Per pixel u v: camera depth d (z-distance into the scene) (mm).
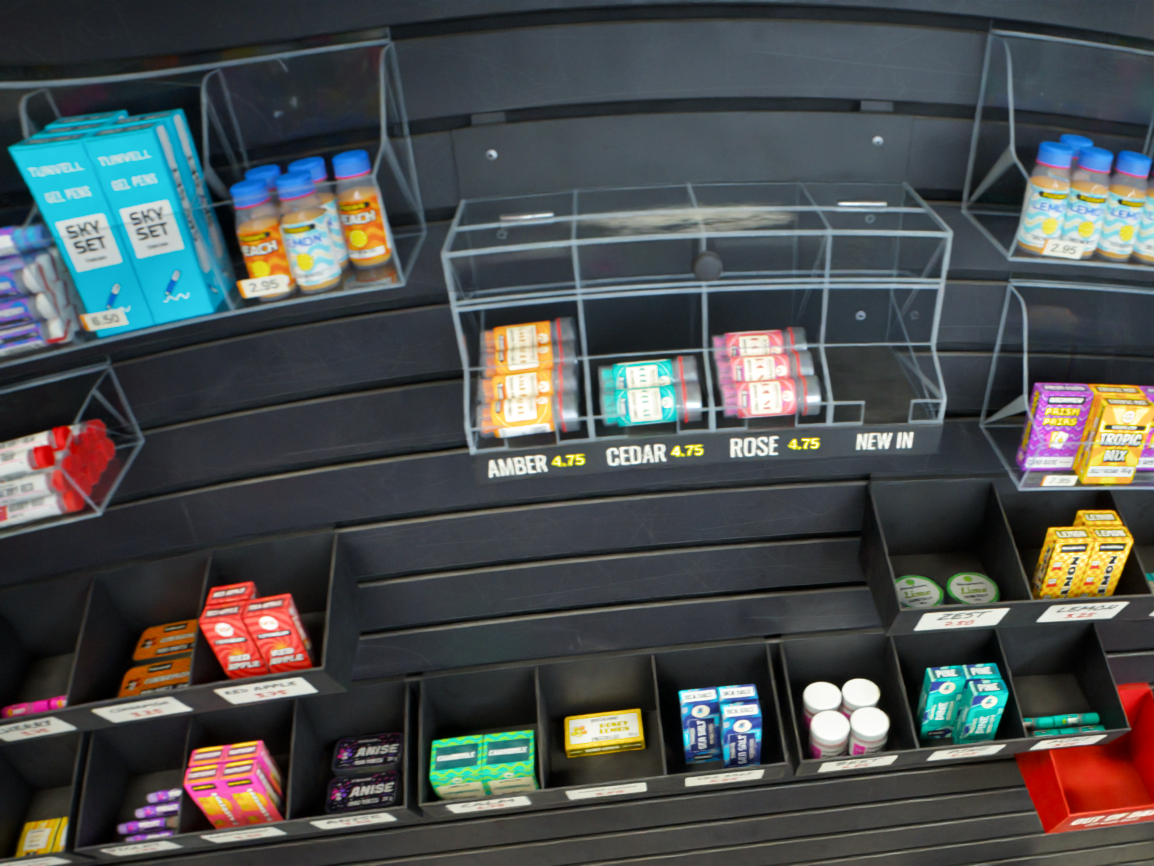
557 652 1080
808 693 1147
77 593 845
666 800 1359
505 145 612
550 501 924
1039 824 1608
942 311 808
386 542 903
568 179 646
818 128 646
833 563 1046
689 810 1389
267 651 826
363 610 952
